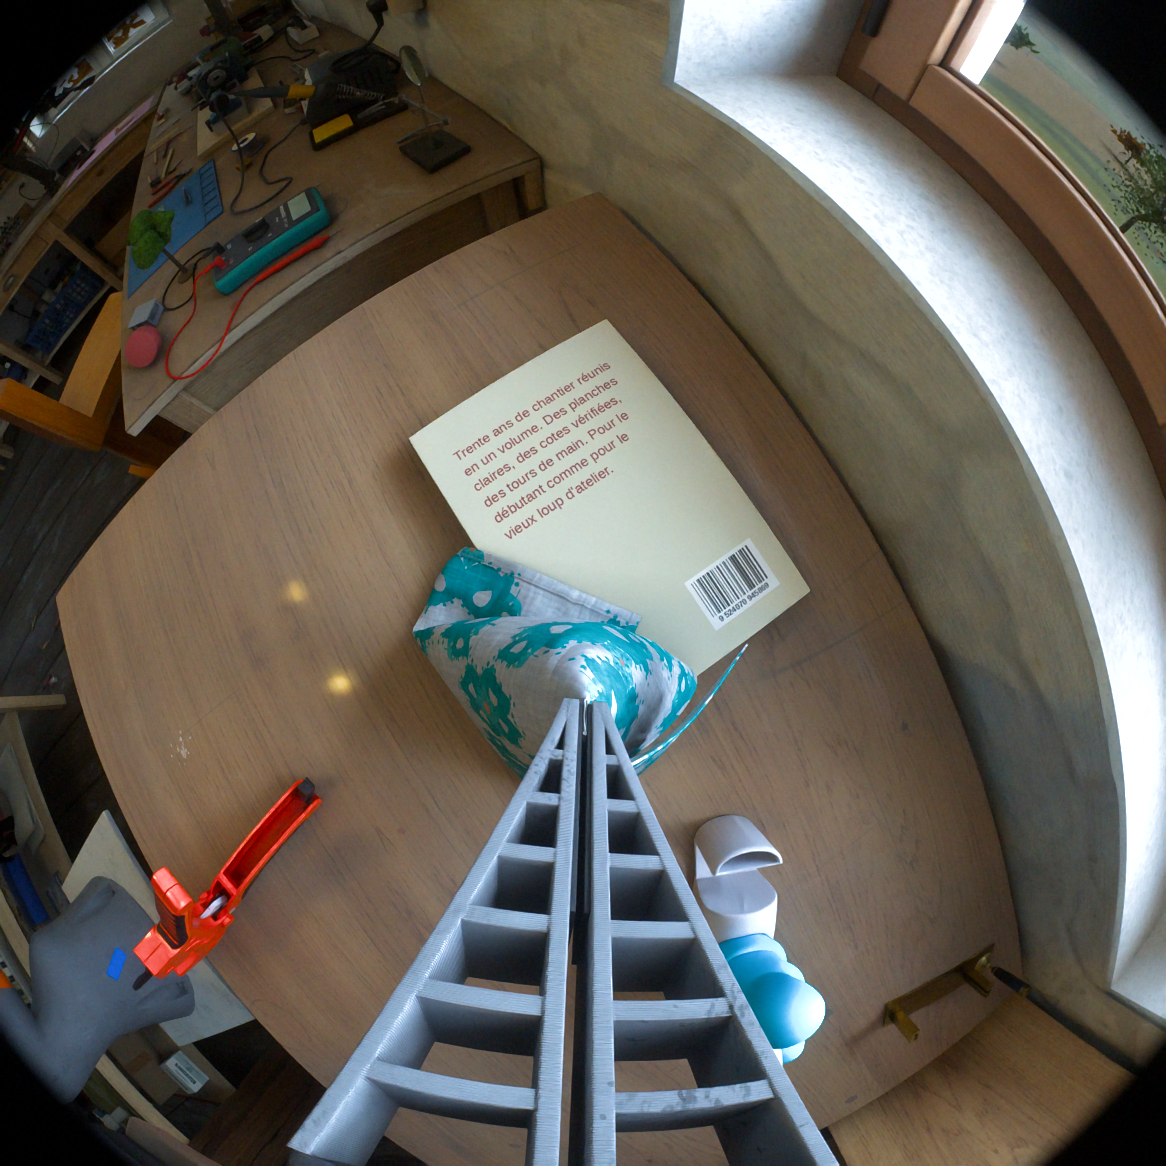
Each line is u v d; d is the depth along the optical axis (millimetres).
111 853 382
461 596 322
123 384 421
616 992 312
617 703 164
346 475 350
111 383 799
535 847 79
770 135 216
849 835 322
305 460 352
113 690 335
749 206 262
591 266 365
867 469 335
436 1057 303
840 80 230
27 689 1174
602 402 326
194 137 488
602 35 211
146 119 602
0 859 642
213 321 424
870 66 180
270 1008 305
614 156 346
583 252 367
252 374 544
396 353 359
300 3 547
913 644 335
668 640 311
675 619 312
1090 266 153
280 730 333
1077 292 190
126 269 446
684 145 264
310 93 354
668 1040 53
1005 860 342
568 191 456
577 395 326
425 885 322
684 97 231
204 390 502
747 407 352
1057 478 194
